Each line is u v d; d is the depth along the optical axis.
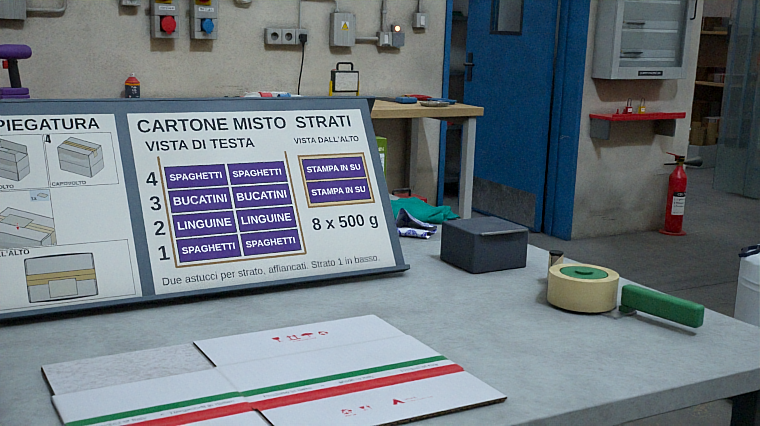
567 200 5.447
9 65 3.522
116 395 1.006
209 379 1.058
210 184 1.437
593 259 5.060
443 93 4.826
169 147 1.426
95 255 1.318
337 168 1.554
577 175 5.434
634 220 5.750
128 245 1.345
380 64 4.615
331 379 1.069
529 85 5.602
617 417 1.066
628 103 5.523
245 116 1.506
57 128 1.355
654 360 1.189
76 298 1.286
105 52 3.931
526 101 5.640
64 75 3.867
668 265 4.987
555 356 1.190
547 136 5.539
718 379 1.145
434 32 4.737
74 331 1.225
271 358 1.130
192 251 1.387
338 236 1.511
